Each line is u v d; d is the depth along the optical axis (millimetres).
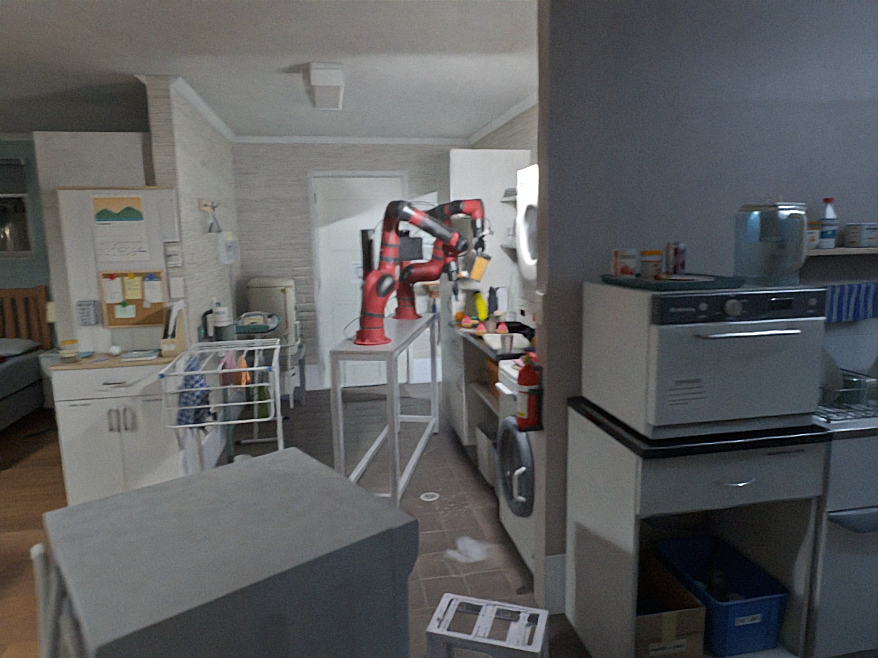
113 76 3271
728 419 1735
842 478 1849
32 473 3854
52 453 4207
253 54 2923
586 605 2127
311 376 5763
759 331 1708
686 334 1664
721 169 2191
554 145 2058
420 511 3226
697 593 2003
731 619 1916
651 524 2323
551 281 2132
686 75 2110
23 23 2446
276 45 2791
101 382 3106
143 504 1417
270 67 3155
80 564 1161
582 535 2132
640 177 2136
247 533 1270
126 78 3317
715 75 2130
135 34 2604
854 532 1891
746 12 2116
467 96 3918
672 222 2186
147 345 3435
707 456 1737
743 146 2194
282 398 5239
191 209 3648
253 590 1090
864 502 1880
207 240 4079
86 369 3083
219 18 2432
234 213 5306
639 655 1881
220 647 1060
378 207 5649
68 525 1320
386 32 2640
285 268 5571
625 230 2156
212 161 4398
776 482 1798
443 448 4160
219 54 2913
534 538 2414
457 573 2634
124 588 1079
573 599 2247
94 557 1186
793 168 2247
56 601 1162
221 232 4409
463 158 3984
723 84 2141
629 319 1794
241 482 1534
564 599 2336
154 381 3156
